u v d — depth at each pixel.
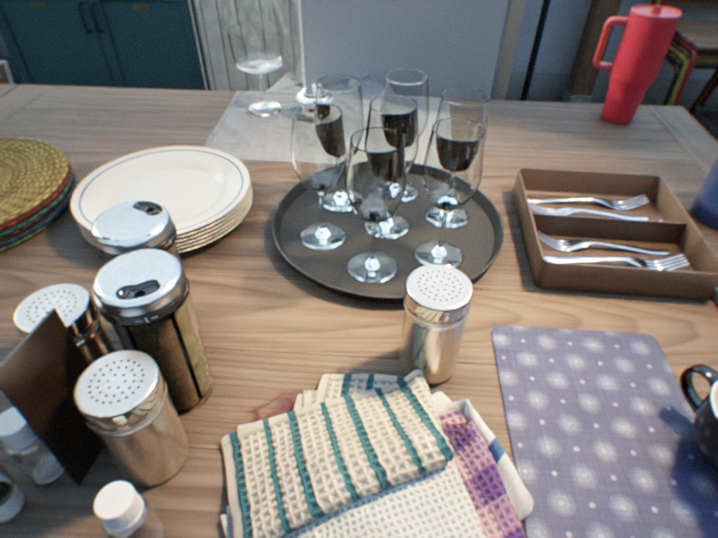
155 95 1.186
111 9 2.328
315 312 0.655
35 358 0.407
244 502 0.449
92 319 0.494
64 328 0.435
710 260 0.675
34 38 2.444
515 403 0.550
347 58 1.232
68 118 1.091
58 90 1.207
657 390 0.563
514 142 1.014
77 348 0.455
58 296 0.496
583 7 2.599
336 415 0.508
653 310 0.660
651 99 2.884
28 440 0.443
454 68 1.434
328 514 0.427
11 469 0.493
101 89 1.213
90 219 0.724
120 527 0.388
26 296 0.676
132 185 0.818
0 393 0.560
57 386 0.435
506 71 1.550
